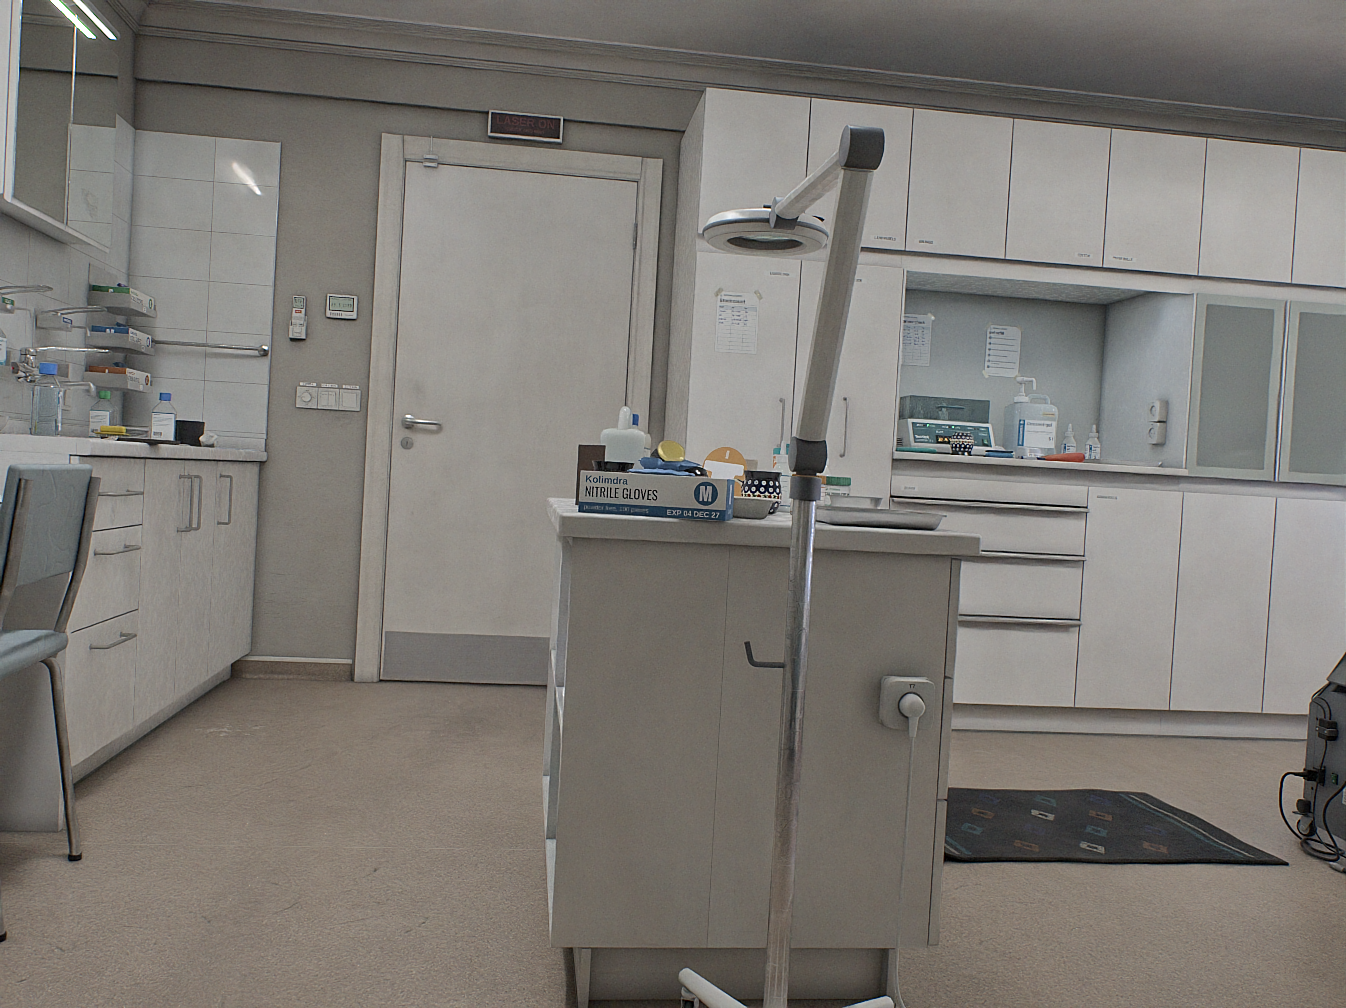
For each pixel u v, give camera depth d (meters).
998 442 4.626
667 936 1.794
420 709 3.895
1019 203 3.958
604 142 4.405
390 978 1.848
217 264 4.227
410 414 4.337
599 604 1.765
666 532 1.755
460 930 2.055
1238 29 3.847
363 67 4.253
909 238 3.912
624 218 4.419
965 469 3.995
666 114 4.402
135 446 2.835
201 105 4.212
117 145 4.008
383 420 4.316
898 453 3.908
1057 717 4.084
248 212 4.236
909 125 3.900
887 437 3.922
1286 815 3.154
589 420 4.425
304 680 4.290
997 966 2.030
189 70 4.175
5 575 1.895
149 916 2.040
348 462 4.317
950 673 1.843
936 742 1.842
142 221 4.189
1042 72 4.333
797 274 3.866
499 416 4.380
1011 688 4.006
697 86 4.403
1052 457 4.151
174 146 4.196
